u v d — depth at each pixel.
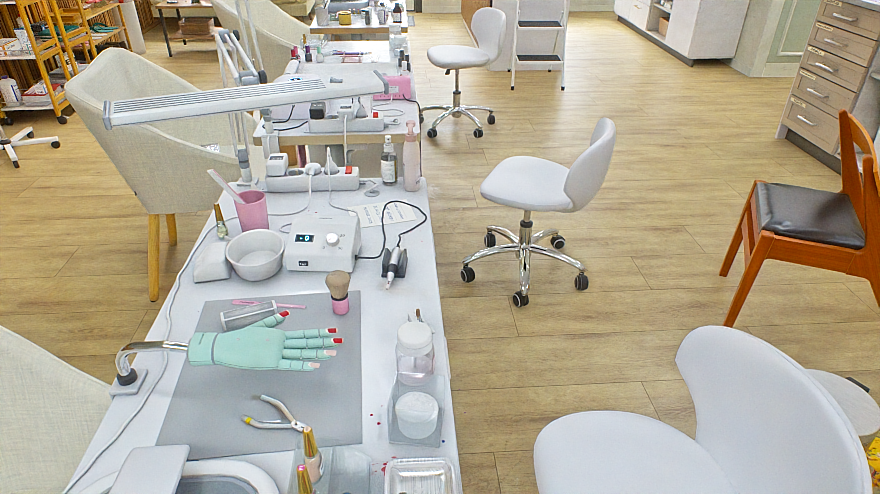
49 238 2.703
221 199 1.435
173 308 1.074
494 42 3.603
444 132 3.836
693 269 2.512
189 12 6.039
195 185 2.063
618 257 2.588
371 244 1.263
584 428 1.189
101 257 2.571
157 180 2.019
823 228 1.893
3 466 1.052
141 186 2.032
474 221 2.852
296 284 1.139
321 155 2.708
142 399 0.888
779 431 1.028
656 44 5.826
